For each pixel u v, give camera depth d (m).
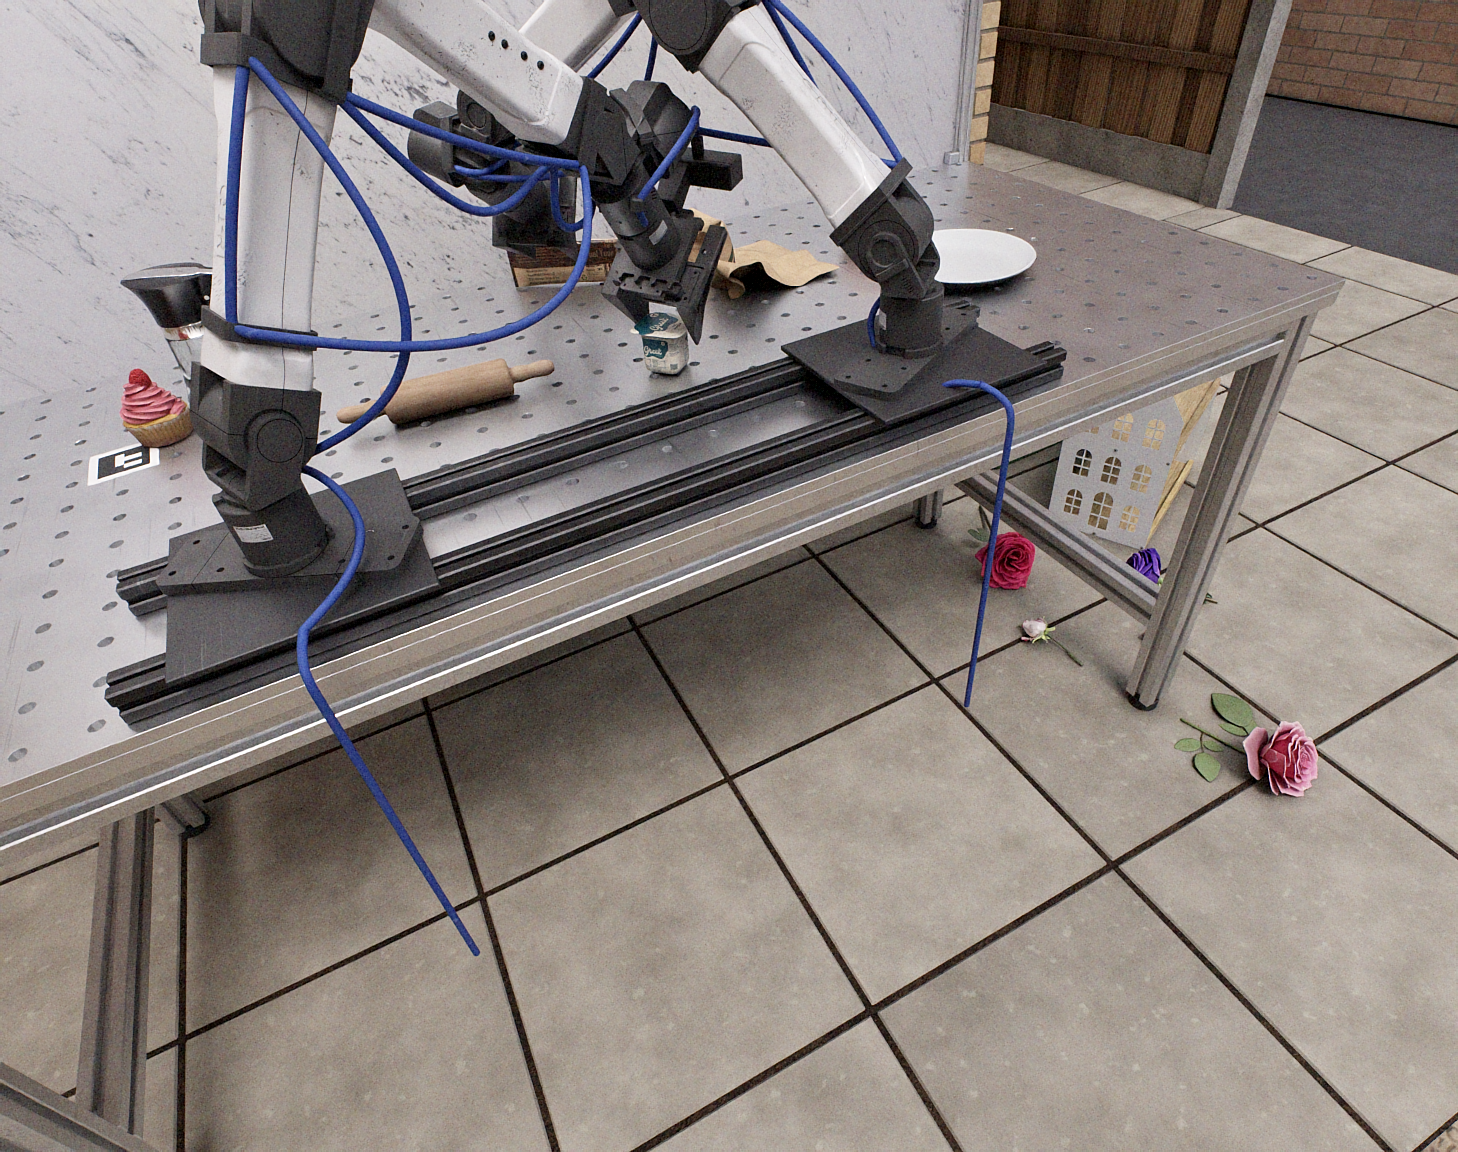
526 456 0.781
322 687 0.646
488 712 1.623
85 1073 0.954
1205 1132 1.014
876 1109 1.061
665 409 0.825
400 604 0.657
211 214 1.023
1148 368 0.909
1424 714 1.442
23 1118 0.779
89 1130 0.864
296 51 0.504
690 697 1.609
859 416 0.790
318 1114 1.109
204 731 0.620
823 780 1.441
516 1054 1.146
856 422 0.777
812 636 1.706
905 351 0.823
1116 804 1.360
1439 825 1.287
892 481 0.833
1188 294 0.993
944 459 0.851
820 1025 1.142
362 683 0.674
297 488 0.613
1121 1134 1.019
